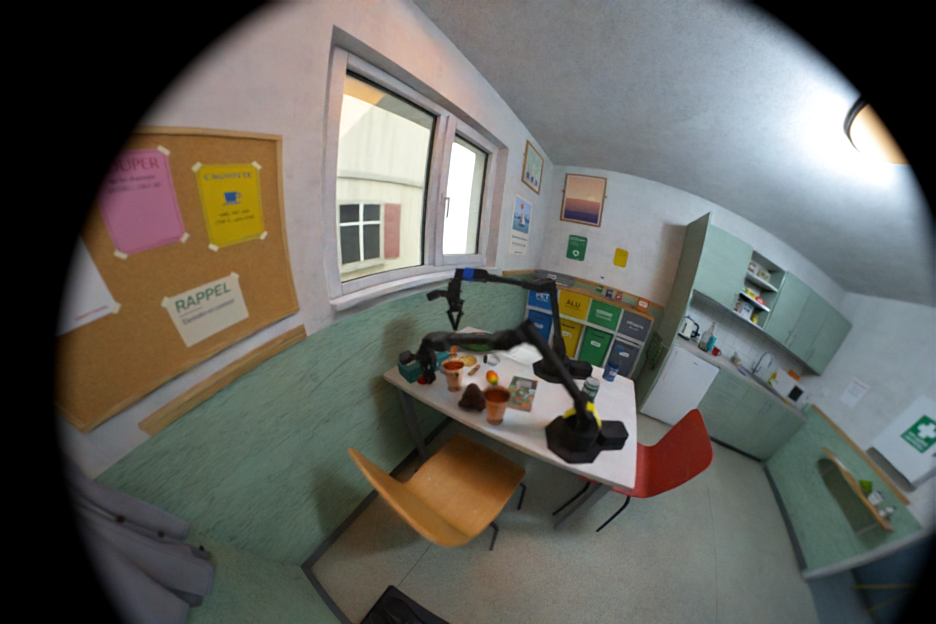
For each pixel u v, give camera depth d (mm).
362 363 736
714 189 624
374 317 711
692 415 751
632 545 878
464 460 874
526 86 320
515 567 810
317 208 281
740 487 1061
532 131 769
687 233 1118
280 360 382
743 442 1314
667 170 746
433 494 718
